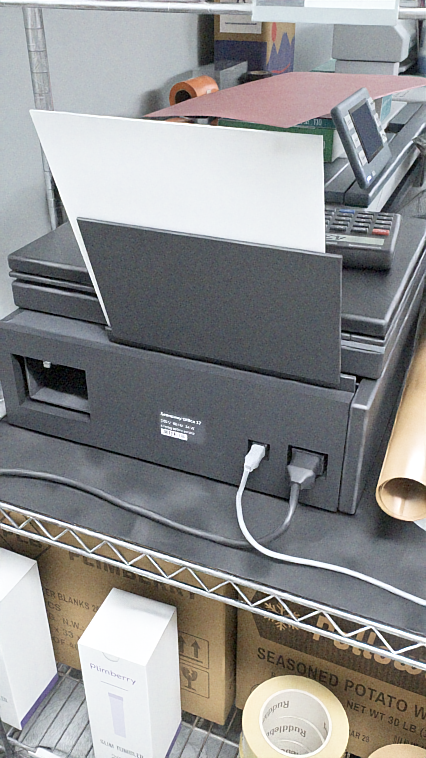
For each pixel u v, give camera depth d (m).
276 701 0.826
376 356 0.601
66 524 0.649
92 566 0.878
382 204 1.281
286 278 0.526
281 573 0.596
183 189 0.503
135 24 1.392
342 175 1.158
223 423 0.653
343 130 1.034
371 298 0.620
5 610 0.837
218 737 0.930
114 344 0.677
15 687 0.898
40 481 0.700
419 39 2.013
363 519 0.652
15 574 0.860
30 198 1.194
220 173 0.479
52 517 0.657
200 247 0.536
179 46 1.580
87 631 0.787
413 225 0.784
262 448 0.646
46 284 0.721
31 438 0.762
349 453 0.613
